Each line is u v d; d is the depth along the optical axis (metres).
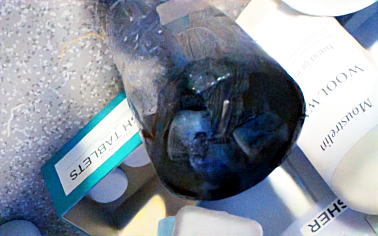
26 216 0.615
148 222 0.603
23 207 0.606
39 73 0.521
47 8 0.487
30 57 0.510
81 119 0.560
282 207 0.559
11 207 0.603
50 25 0.497
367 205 0.430
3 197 0.593
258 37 0.510
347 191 0.431
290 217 0.551
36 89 0.529
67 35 0.506
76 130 0.566
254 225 0.162
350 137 0.430
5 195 0.592
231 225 0.162
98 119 0.556
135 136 0.522
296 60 0.478
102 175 0.529
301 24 0.487
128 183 0.618
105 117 0.552
